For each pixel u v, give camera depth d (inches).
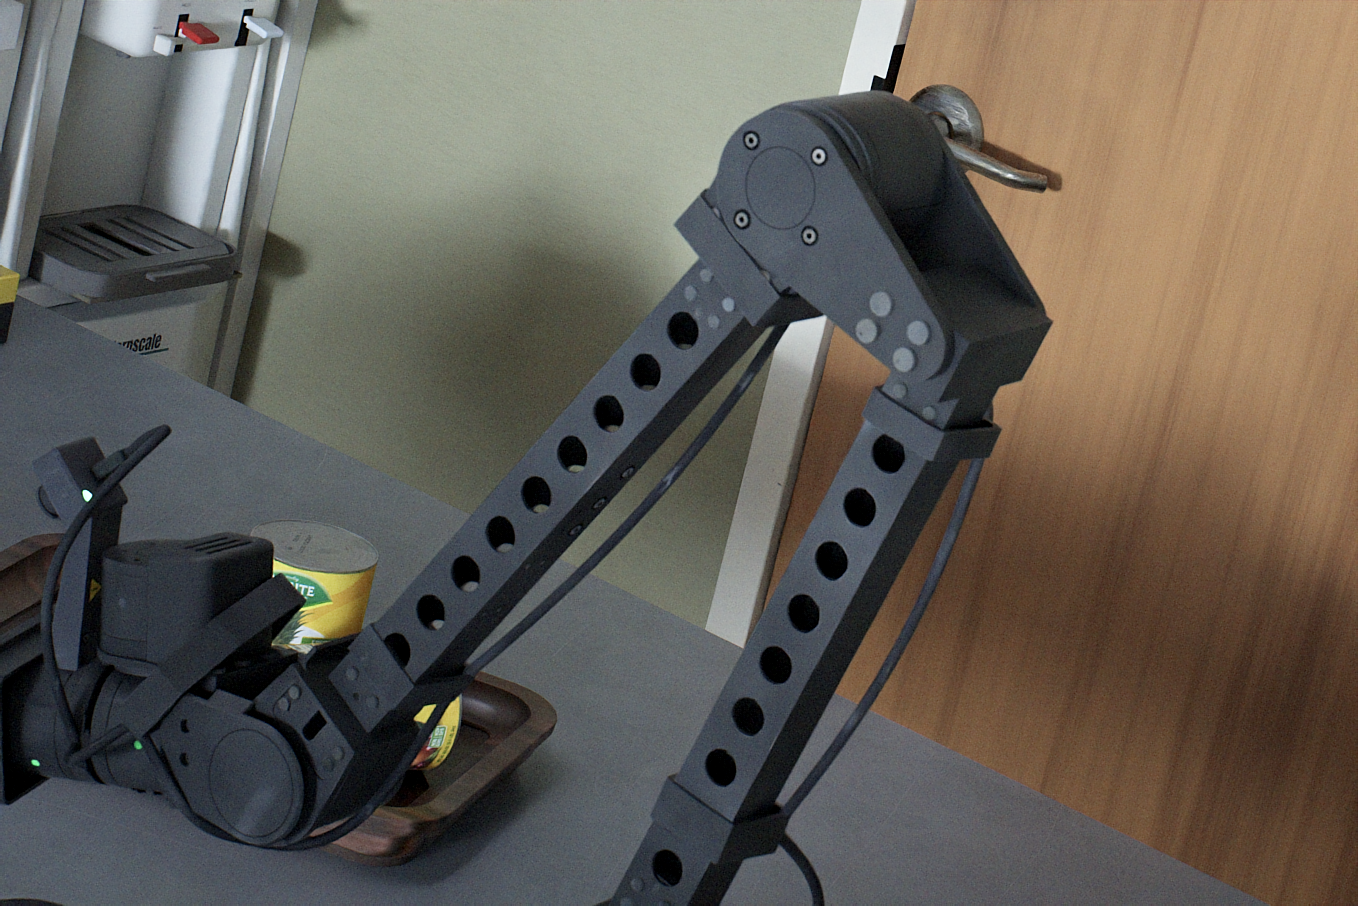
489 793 92.90
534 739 92.80
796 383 143.52
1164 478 136.75
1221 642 135.99
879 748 101.25
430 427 152.62
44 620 70.37
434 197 151.92
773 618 64.57
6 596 94.61
